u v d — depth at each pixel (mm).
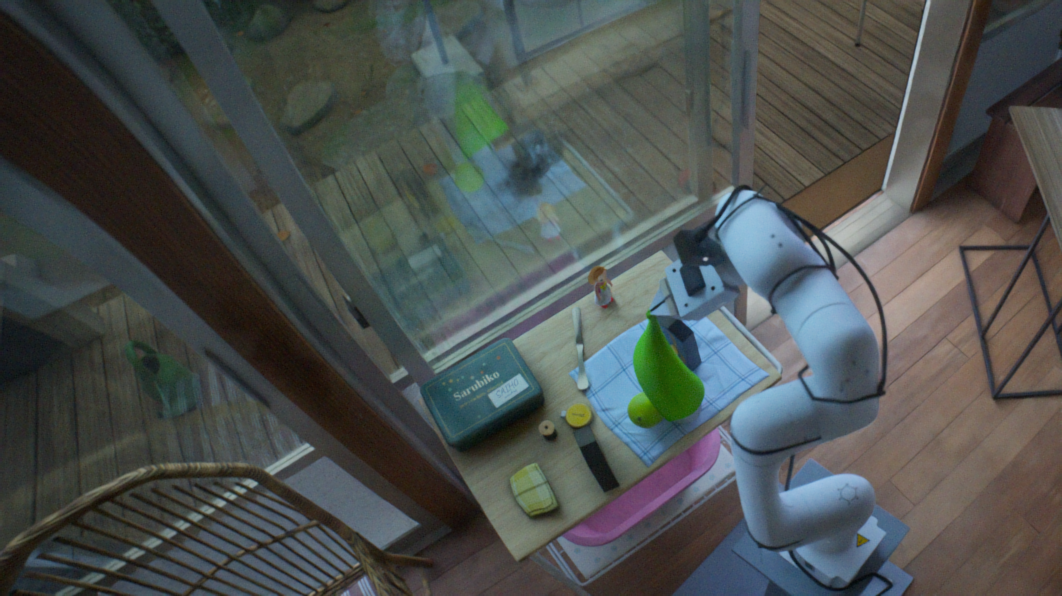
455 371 1187
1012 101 2203
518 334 1389
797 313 764
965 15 1772
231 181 787
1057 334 2099
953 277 2257
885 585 1614
